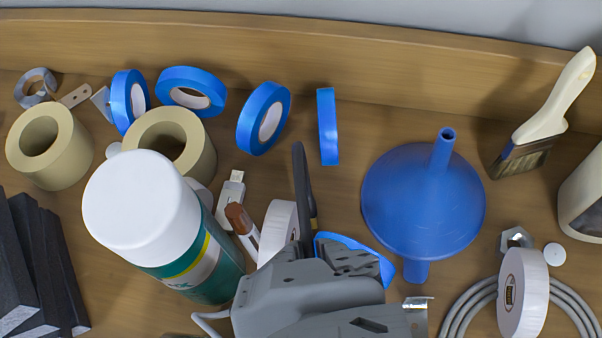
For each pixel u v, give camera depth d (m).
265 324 0.195
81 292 0.429
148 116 0.448
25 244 0.378
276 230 0.360
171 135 0.469
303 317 0.192
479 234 0.415
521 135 0.362
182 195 0.259
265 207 0.448
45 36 0.480
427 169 0.366
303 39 0.414
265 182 0.459
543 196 0.423
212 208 0.453
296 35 0.411
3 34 0.490
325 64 0.440
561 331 0.369
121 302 0.421
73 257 0.445
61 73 0.550
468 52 0.383
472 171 0.426
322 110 0.405
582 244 0.399
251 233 0.350
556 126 0.356
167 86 0.453
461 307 0.389
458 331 0.377
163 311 0.414
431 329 0.385
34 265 0.369
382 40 0.394
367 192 0.430
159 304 0.417
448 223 0.388
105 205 0.257
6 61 0.545
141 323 0.411
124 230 0.249
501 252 0.391
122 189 0.260
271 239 0.358
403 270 0.407
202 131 0.434
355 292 0.190
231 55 0.456
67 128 0.453
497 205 0.425
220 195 0.446
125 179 0.262
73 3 0.465
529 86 0.403
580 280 0.385
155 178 0.261
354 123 0.477
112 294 0.425
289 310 0.193
